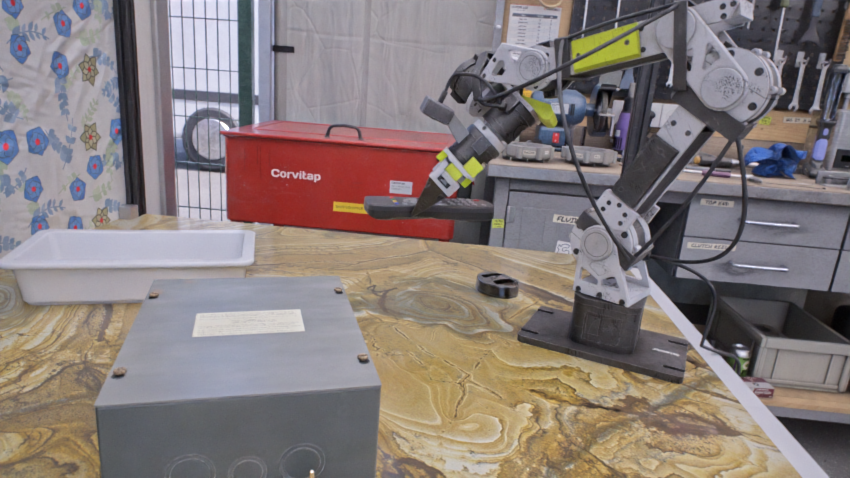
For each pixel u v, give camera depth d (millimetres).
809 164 1870
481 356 734
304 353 493
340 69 2350
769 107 627
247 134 1822
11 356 653
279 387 438
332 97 2388
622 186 705
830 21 2085
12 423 536
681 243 1710
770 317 2236
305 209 1880
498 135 832
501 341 781
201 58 5707
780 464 559
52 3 985
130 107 1198
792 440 605
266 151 1840
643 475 528
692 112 641
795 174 1899
